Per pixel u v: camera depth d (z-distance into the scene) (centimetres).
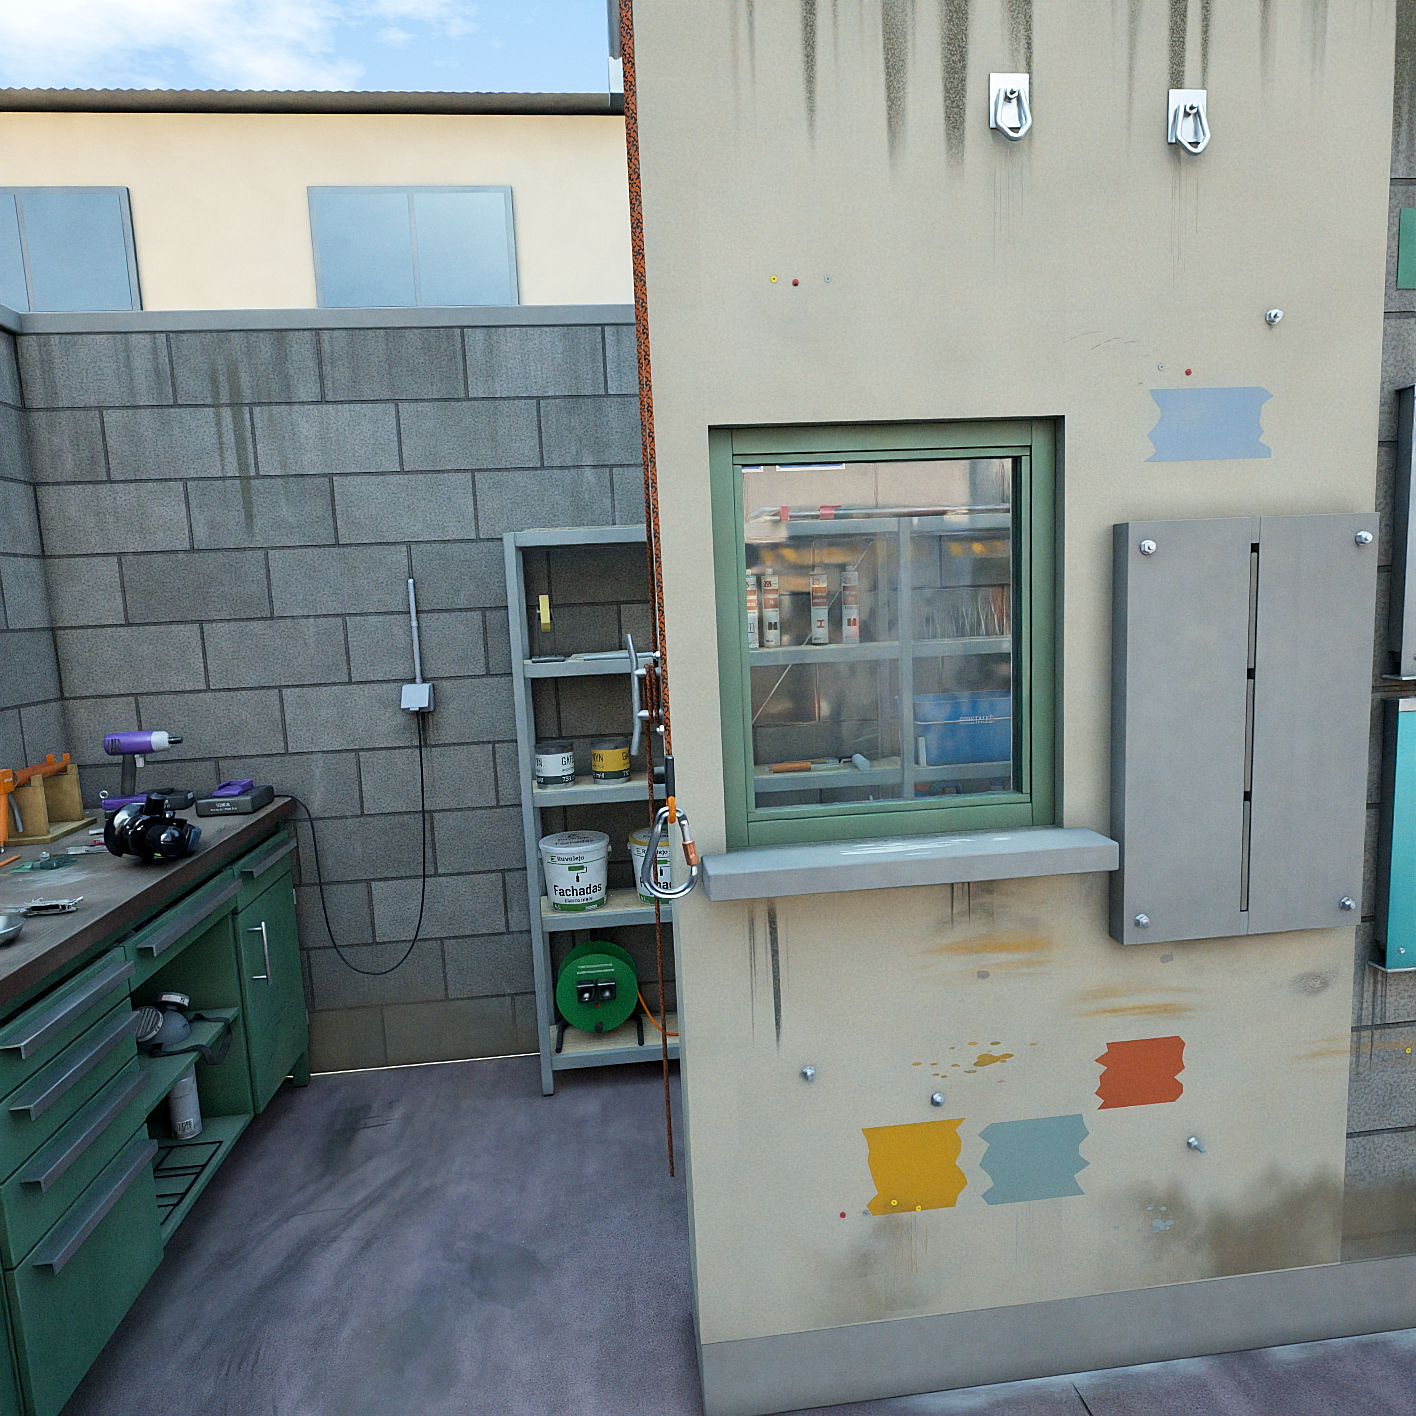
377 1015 286.8
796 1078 153.3
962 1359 163.1
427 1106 265.2
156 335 256.9
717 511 143.6
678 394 137.9
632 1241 205.4
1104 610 149.0
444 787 280.4
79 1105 160.6
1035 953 155.0
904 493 284.2
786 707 288.5
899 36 135.0
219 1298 193.9
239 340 259.3
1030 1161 159.7
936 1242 159.7
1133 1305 165.4
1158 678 146.6
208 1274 201.2
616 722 283.5
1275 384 147.4
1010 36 136.7
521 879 286.3
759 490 279.4
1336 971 161.4
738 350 138.1
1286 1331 169.5
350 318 261.6
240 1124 231.3
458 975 287.9
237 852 240.3
